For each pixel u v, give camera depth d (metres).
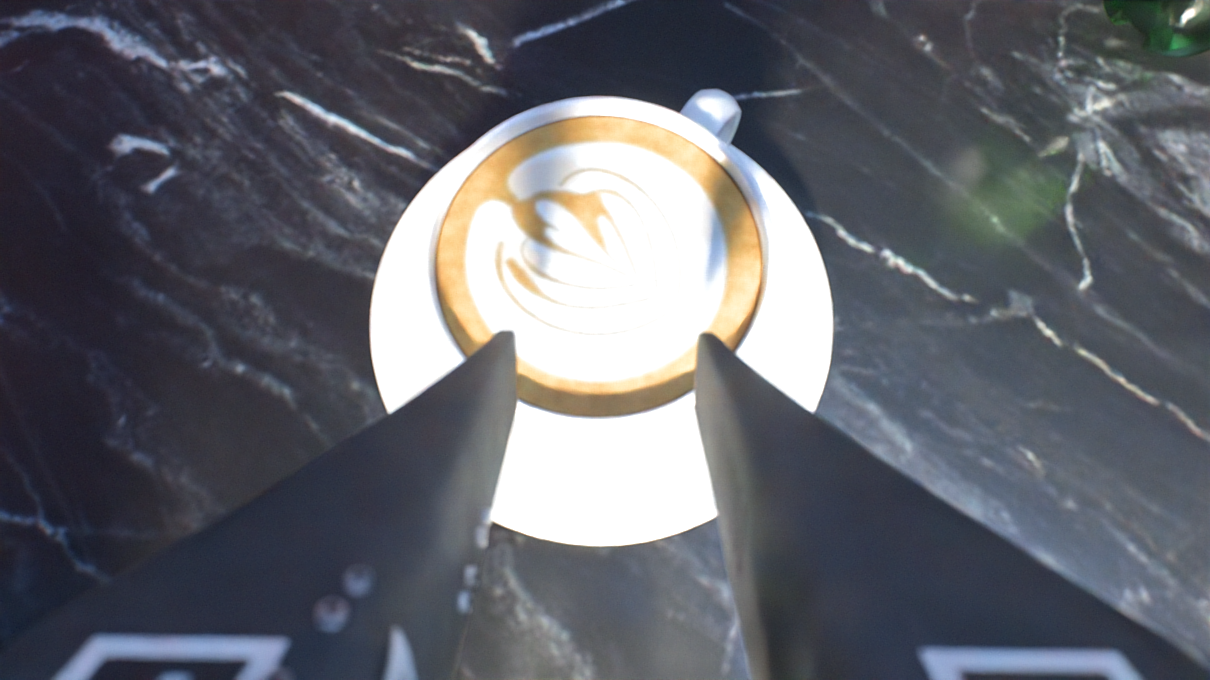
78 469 0.254
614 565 0.243
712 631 0.236
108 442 0.257
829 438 0.116
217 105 0.295
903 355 0.261
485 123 0.291
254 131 0.291
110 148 0.290
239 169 0.287
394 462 0.107
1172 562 0.240
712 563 0.242
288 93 0.296
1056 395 0.256
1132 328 0.263
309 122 0.292
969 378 0.258
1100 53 0.295
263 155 0.288
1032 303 0.266
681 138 0.223
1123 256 0.270
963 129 0.286
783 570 0.087
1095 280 0.268
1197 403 0.255
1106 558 0.241
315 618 0.075
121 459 0.255
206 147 0.290
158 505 0.251
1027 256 0.271
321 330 0.267
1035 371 0.259
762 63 0.296
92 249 0.278
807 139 0.286
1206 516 0.244
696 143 0.222
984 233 0.274
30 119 0.294
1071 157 0.282
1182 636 0.234
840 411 0.256
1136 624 0.075
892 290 0.268
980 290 0.268
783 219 0.259
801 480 0.103
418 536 0.090
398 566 0.084
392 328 0.250
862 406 0.256
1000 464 0.250
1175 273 0.268
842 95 0.292
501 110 0.292
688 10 0.304
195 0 0.310
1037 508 0.246
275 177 0.285
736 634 0.236
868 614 0.076
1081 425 0.253
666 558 0.243
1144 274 0.268
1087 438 0.252
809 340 0.246
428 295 0.204
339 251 0.276
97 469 0.254
